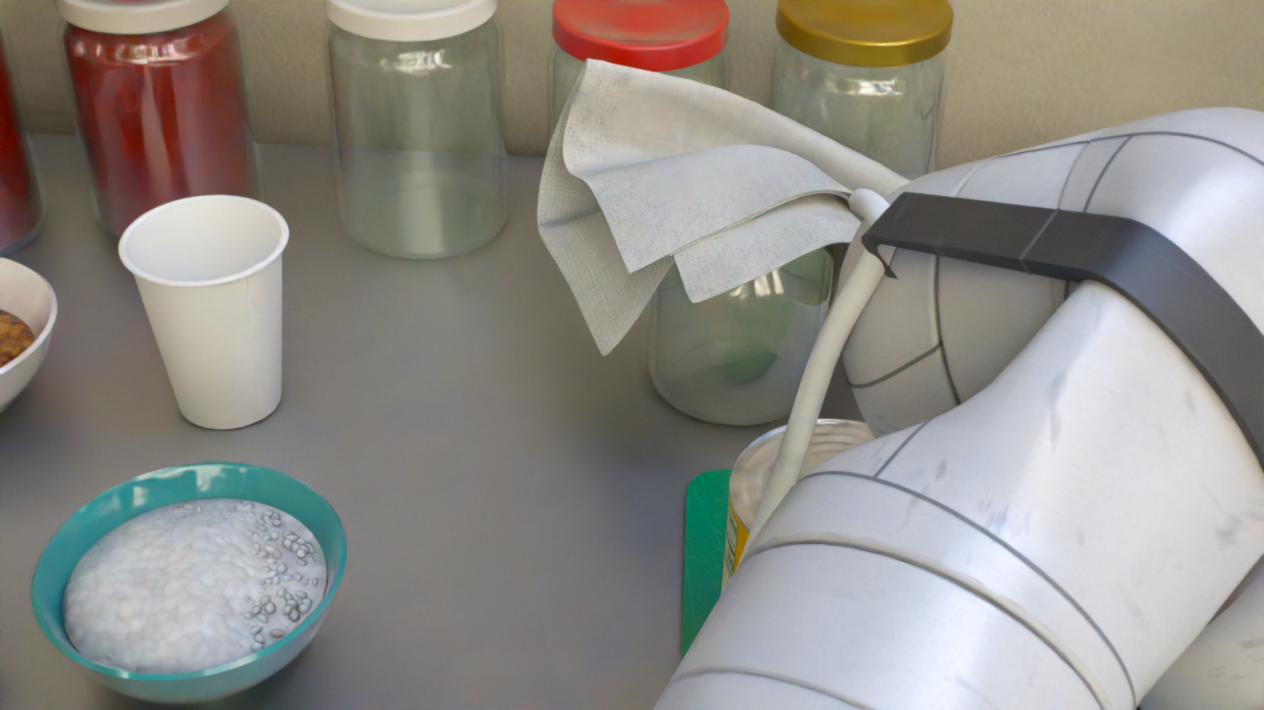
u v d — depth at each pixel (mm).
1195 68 873
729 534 533
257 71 902
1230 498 268
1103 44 867
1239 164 274
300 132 925
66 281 797
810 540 255
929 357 308
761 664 238
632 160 734
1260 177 274
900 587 241
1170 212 268
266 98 913
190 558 576
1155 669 262
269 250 701
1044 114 894
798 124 742
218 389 690
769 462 540
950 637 235
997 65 877
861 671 232
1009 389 258
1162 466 258
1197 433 262
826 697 230
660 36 728
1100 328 260
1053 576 245
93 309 778
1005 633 238
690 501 672
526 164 900
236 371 686
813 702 230
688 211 663
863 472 262
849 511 255
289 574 584
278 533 601
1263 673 319
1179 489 260
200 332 666
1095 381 257
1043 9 856
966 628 237
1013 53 873
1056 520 249
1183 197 270
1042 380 257
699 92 723
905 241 300
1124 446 255
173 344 675
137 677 532
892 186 755
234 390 692
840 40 728
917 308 309
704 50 729
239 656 553
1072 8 855
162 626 555
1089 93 885
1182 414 261
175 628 554
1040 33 865
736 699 235
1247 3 849
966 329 300
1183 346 260
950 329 303
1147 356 260
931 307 307
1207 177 272
